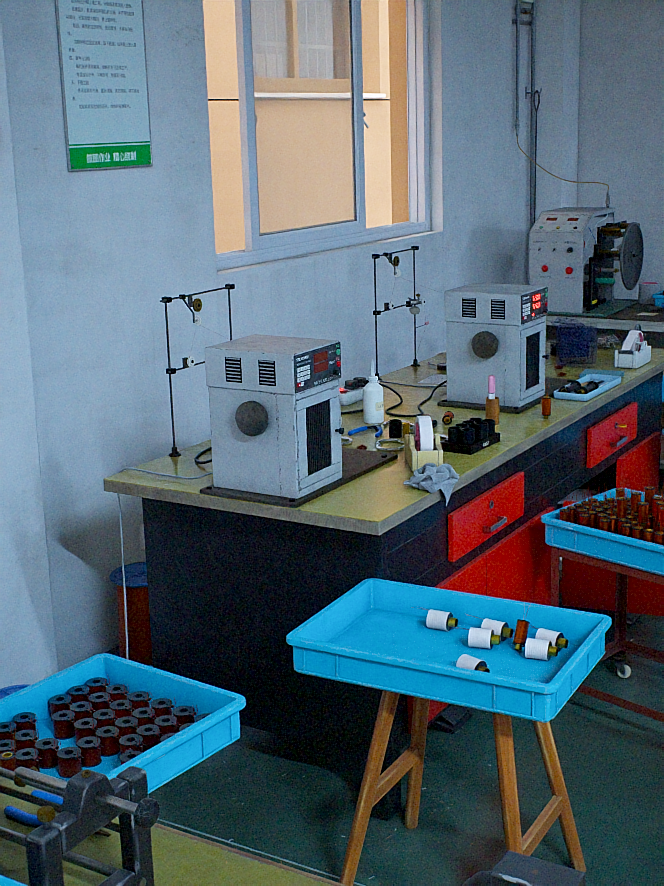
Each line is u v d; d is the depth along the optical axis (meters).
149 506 3.126
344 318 4.999
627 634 3.983
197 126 4.086
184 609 3.142
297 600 2.951
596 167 6.496
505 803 2.455
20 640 3.404
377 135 8.426
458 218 5.777
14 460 3.317
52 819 1.283
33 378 3.569
